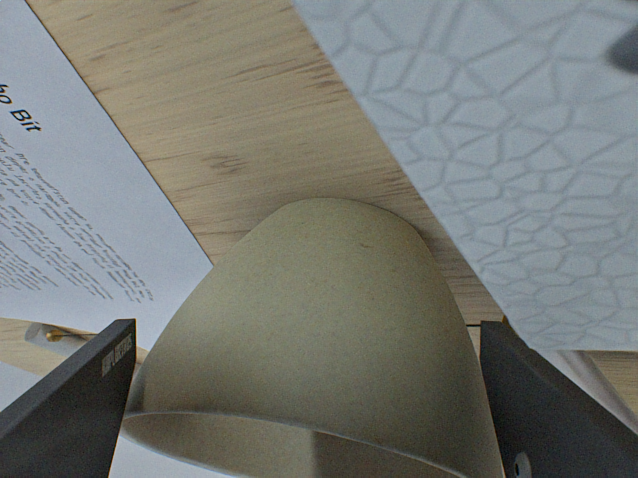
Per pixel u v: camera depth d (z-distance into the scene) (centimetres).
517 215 6.3
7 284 29.2
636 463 8.1
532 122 5.2
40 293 29.5
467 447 13.4
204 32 13.2
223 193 18.7
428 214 17.6
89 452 11.9
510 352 12.7
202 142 16.6
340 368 12.8
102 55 14.4
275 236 16.2
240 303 14.3
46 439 10.0
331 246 15.4
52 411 10.2
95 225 22.1
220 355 13.4
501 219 6.5
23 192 20.9
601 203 5.9
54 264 26.0
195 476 69.7
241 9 12.4
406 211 17.7
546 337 8.9
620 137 5.2
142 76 14.7
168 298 26.5
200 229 21.1
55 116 16.7
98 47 14.2
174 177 18.4
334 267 14.8
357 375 12.8
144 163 18.0
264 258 15.4
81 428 11.5
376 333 13.6
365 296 14.2
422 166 5.9
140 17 13.2
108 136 17.1
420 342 14.0
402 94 5.1
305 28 12.5
